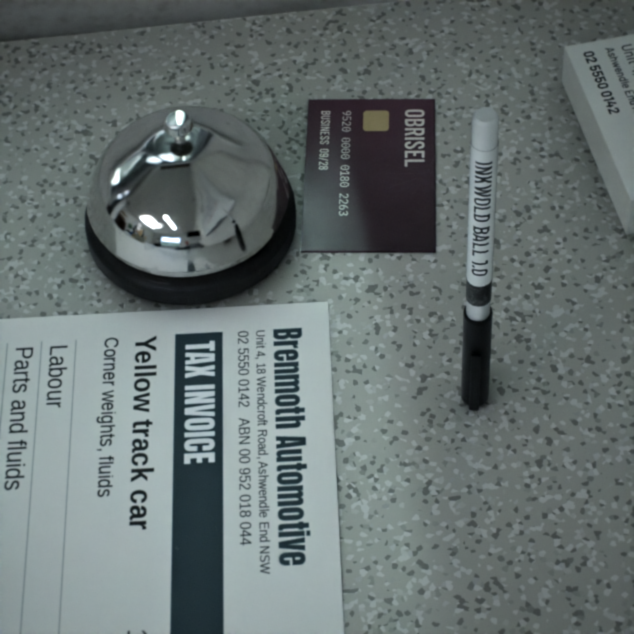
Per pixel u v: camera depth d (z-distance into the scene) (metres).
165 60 0.830
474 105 0.804
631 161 0.753
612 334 0.724
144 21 0.903
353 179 0.779
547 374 0.713
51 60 0.833
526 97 0.806
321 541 0.670
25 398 0.715
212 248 0.722
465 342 0.678
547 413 0.702
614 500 0.677
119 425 0.706
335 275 0.748
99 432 0.704
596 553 0.663
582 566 0.660
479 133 0.597
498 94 0.808
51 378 0.721
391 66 0.822
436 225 0.763
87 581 0.664
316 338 0.728
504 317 0.731
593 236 0.755
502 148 0.788
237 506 0.681
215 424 0.704
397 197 0.772
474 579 0.659
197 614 0.654
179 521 0.678
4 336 0.735
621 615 0.647
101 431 0.704
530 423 0.699
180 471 0.691
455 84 0.813
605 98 0.775
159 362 0.724
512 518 0.674
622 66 0.787
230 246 0.725
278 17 0.844
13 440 0.703
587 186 0.773
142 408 0.710
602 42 0.796
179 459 0.695
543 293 0.738
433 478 0.686
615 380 0.710
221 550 0.669
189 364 0.722
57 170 0.791
